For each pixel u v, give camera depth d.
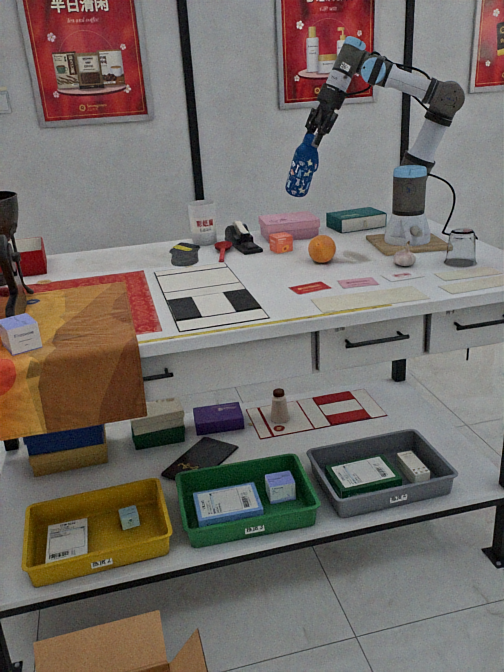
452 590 1.761
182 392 1.394
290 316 1.381
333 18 2.954
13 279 1.403
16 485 1.906
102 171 2.961
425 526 2.000
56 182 2.930
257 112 3.033
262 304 1.459
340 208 3.315
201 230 1.934
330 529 1.648
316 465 1.789
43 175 2.906
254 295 1.518
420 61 3.134
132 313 1.453
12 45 2.692
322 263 1.721
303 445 2.010
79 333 1.358
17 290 1.430
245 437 2.072
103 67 2.796
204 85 2.931
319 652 1.604
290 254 1.818
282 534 1.641
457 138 3.330
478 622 1.661
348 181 3.271
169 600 1.785
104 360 1.274
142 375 1.306
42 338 1.345
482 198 3.495
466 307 1.446
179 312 1.425
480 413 2.593
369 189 3.315
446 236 1.894
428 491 1.719
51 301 1.559
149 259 1.853
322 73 3.032
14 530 1.720
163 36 2.816
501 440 2.409
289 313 1.398
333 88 1.791
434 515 1.727
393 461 1.898
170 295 1.545
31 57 2.710
